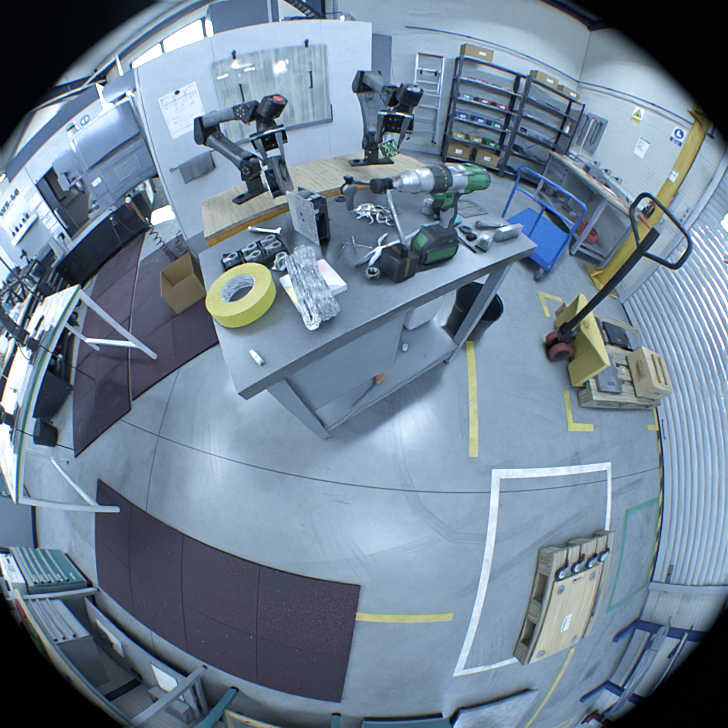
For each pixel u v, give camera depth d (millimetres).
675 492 726
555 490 1043
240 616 746
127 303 1615
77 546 671
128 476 1027
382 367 890
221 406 1250
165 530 909
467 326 1015
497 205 2251
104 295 1720
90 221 1383
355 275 488
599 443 1133
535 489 1057
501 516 1013
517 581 842
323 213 466
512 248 556
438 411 1251
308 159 1183
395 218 383
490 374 1338
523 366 1361
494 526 993
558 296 1641
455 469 1127
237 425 1209
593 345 1008
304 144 1070
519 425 1211
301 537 988
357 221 577
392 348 794
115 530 833
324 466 1137
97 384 1264
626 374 1187
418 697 503
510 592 817
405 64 1530
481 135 2488
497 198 2350
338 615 797
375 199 635
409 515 1039
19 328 290
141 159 710
